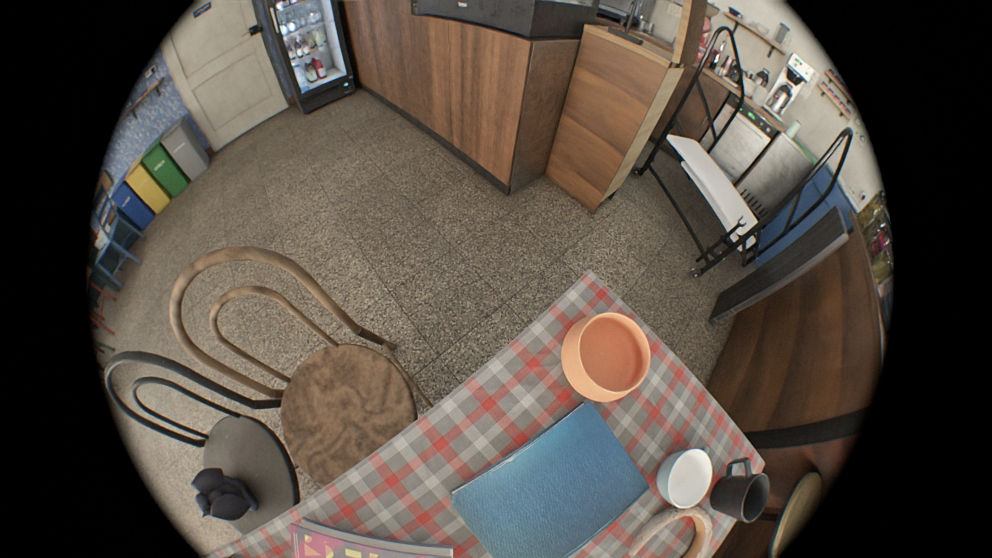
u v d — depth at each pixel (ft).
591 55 3.057
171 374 2.751
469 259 4.430
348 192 5.029
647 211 5.372
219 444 1.509
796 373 1.802
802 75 2.314
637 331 1.204
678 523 0.863
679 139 4.714
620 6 5.051
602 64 3.041
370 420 1.909
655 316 4.146
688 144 4.676
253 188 5.048
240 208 4.727
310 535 0.687
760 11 2.424
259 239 4.348
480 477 0.954
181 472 1.914
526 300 4.144
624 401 1.218
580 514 0.874
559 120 4.360
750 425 2.013
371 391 2.025
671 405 1.205
